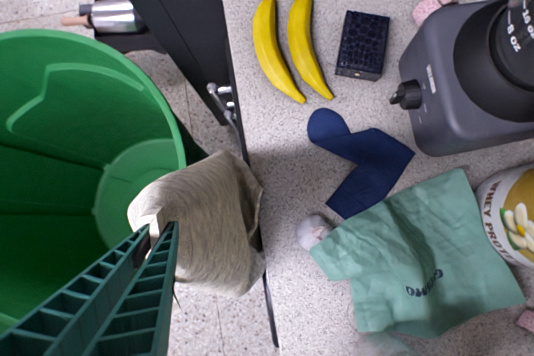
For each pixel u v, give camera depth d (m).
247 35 0.591
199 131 1.510
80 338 0.112
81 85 0.954
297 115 0.572
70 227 1.293
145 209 0.192
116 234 1.455
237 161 0.565
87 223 1.402
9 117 0.964
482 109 0.427
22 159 1.063
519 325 0.519
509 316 0.526
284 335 0.532
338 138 0.555
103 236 1.455
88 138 1.258
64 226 1.262
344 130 0.562
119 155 1.491
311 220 0.516
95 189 1.468
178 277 0.232
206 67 0.919
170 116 0.710
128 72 0.798
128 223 1.455
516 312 0.526
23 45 0.774
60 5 1.599
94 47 0.735
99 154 1.384
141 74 0.723
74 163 1.290
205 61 0.886
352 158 0.549
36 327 0.114
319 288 0.539
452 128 0.432
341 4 0.593
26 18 1.596
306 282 0.540
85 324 0.115
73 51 0.799
